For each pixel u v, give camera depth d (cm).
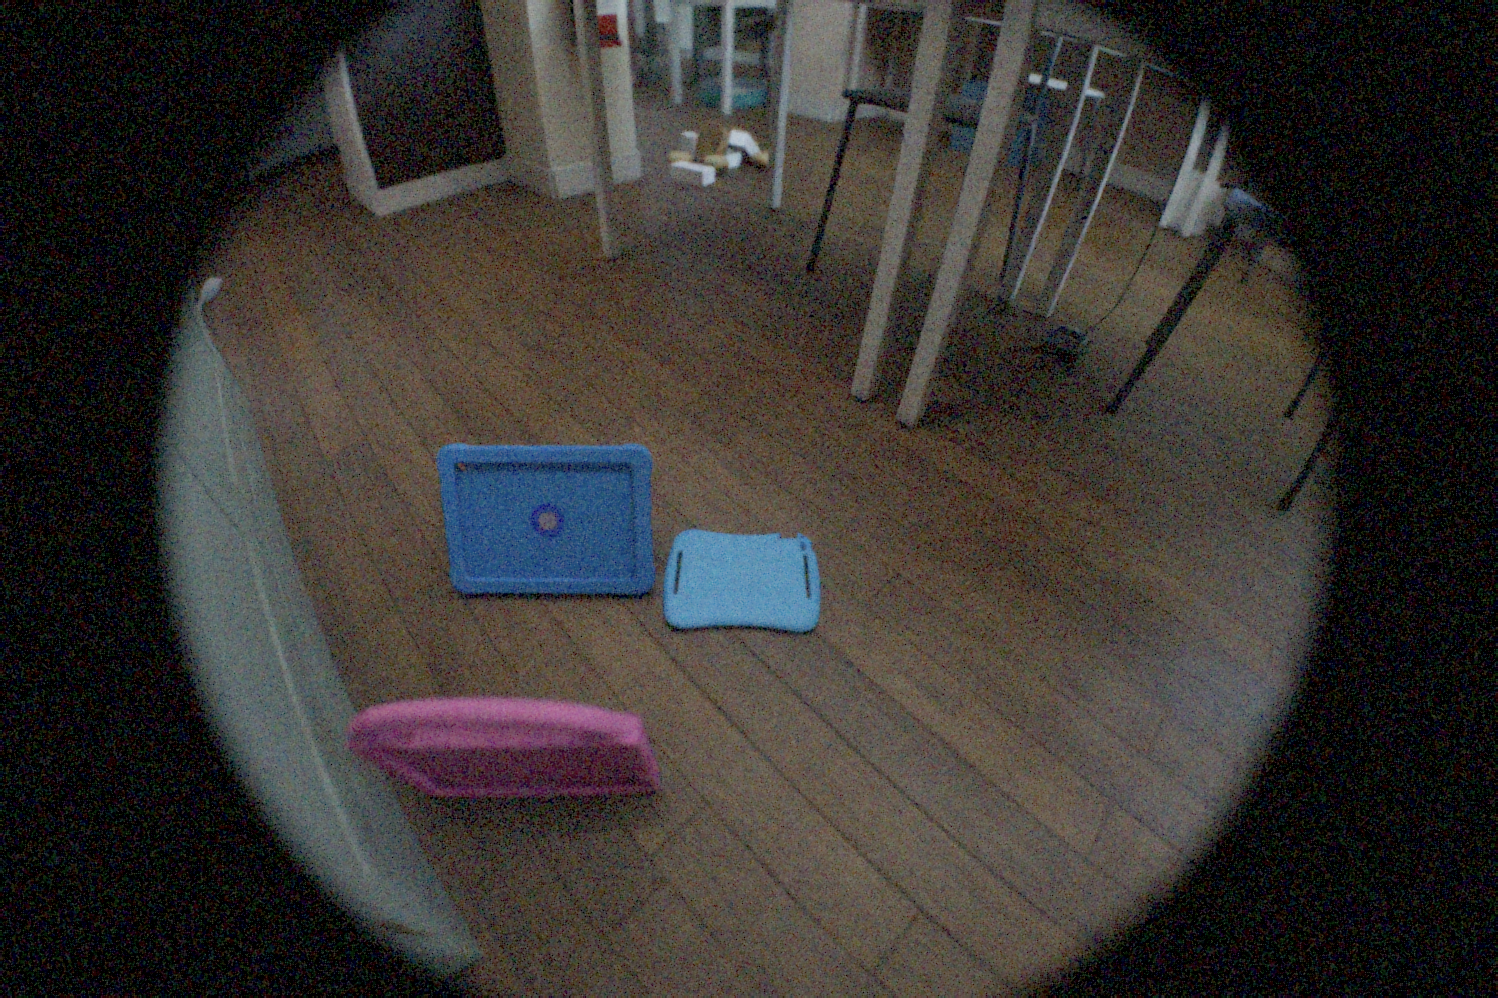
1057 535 82.9
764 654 67.3
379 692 60.8
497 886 47.7
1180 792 54.6
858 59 276.4
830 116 301.9
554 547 70.6
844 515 84.4
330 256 153.3
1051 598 74.4
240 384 104.7
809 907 48.0
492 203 184.6
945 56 61.9
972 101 121.1
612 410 100.9
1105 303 145.2
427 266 145.7
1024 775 57.2
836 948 45.4
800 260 152.9
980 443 98.1
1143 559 79.8
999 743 59.9
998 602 73.8
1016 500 88.0
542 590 70.7
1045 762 58.2
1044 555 80.0
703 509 84.2
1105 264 167.5
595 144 124.3
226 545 49.9
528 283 137.8
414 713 37.0
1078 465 94.9
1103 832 52.3
